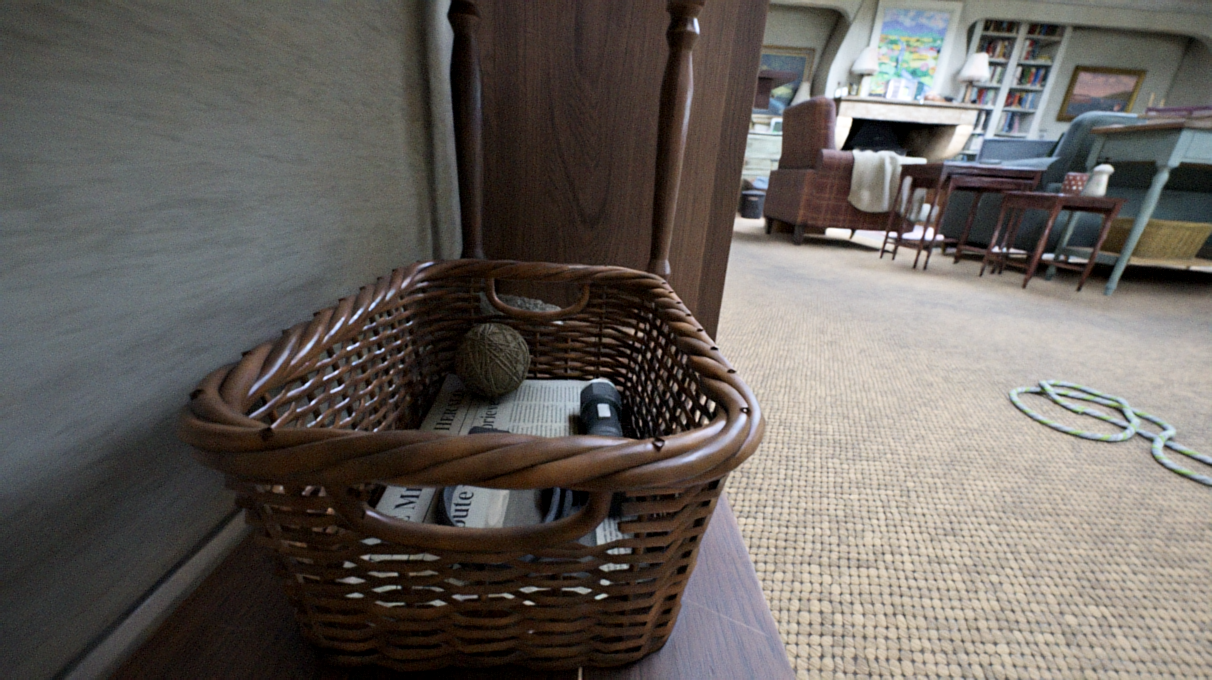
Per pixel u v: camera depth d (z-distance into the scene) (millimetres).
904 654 460
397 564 191
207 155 306
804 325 1497
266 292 368
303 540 182
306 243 415
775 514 641
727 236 875
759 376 1087
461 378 413
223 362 329
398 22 569
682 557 233
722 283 907
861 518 644
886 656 457
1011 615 511
